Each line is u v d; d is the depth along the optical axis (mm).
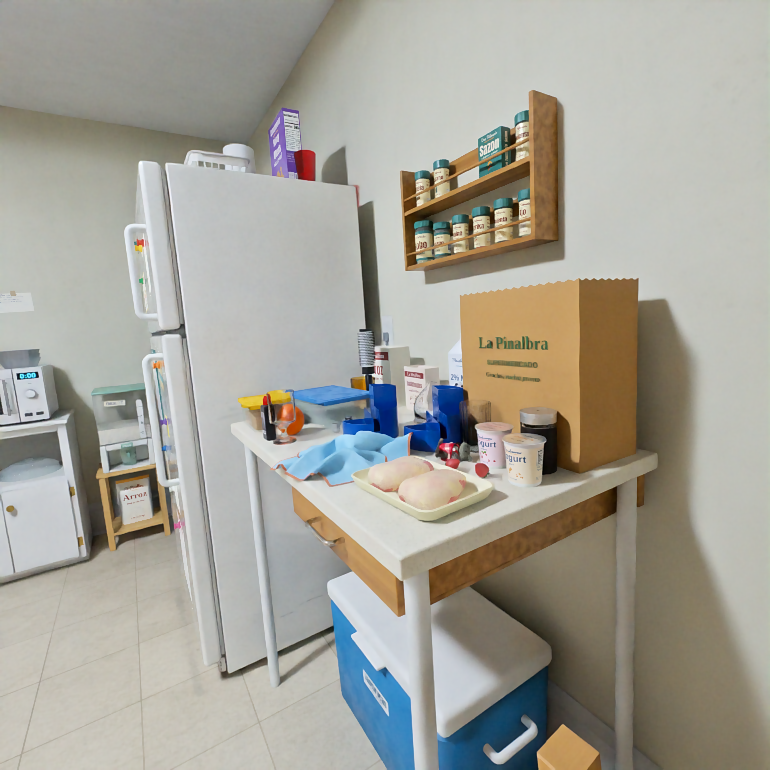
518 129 937
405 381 1332
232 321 1342
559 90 909
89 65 1948
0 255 2268
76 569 2206
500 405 868
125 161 2527
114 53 1877
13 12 1611
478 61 1087
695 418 763
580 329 692
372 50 1481
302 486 775
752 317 677
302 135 2071
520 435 712
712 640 783
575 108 883
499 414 873
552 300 728
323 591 1589
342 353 1554
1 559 2040
